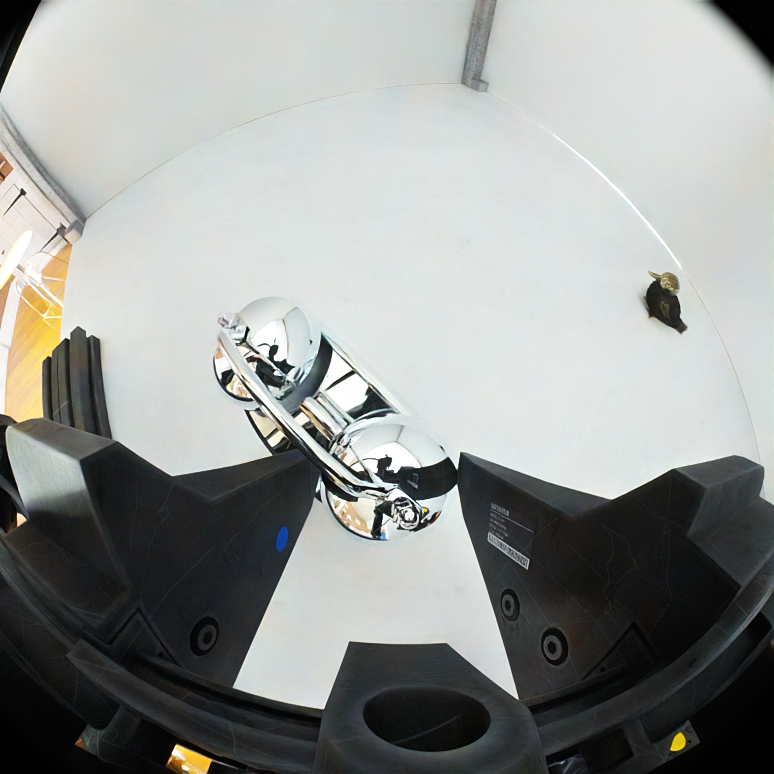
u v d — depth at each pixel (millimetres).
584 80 230
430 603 185
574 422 224
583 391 232
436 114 365
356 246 271
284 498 67
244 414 226
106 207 320
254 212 288
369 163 313
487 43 307
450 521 204
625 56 130
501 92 393
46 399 184
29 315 1259
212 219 288
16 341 1198
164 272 268
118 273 272
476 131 351
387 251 269
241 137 347
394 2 212
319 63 309
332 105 374
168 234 285
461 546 198
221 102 303
